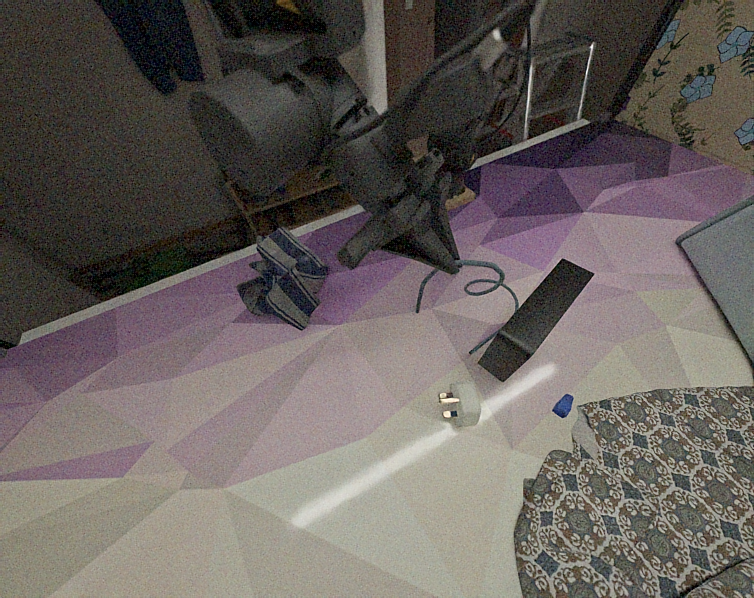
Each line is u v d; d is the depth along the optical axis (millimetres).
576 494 277
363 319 431
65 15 1100
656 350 367
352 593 263
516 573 261
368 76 1705
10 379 423
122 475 336
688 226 483
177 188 1728
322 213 1941
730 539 261
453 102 141
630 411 328
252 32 172
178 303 480
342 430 344
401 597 259
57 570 290
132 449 352
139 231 1825
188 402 380
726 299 375
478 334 401
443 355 388
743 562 243
